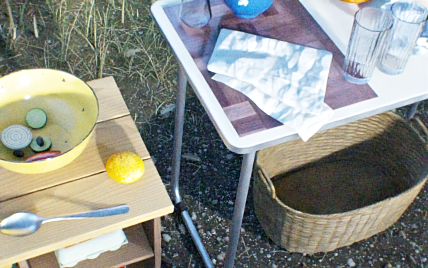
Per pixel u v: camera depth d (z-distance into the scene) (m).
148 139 1.999
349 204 1.873
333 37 1.325
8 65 1.994
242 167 1.259
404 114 2.150
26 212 1.188
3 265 1.131
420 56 1.300
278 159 1.855
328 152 1.952
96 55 2.019
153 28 2.163
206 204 1.866
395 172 1.915
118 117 1.362
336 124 1.178
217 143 2.020
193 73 1.231
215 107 1.174
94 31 2.112
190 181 1.918
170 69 2.125
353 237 1.747
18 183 1.230
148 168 1.271
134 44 2.137
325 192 1.898
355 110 1.188
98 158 1.281
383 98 1.213
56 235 1.158
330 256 1.770
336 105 1.189
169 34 1.304
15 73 1.283
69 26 2.091
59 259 1.362
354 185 1.921
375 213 1.662
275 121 1.154
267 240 1.794
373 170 1.964
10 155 1.266
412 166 1.836
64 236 1.158
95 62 2.077
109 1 2.166
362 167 1.968
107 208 1.203
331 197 1.887
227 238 1.786
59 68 2.018
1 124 1.287
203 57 1.258
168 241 1.773
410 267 1.761
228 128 1.142
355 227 1.681
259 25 1.333
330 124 1.170
